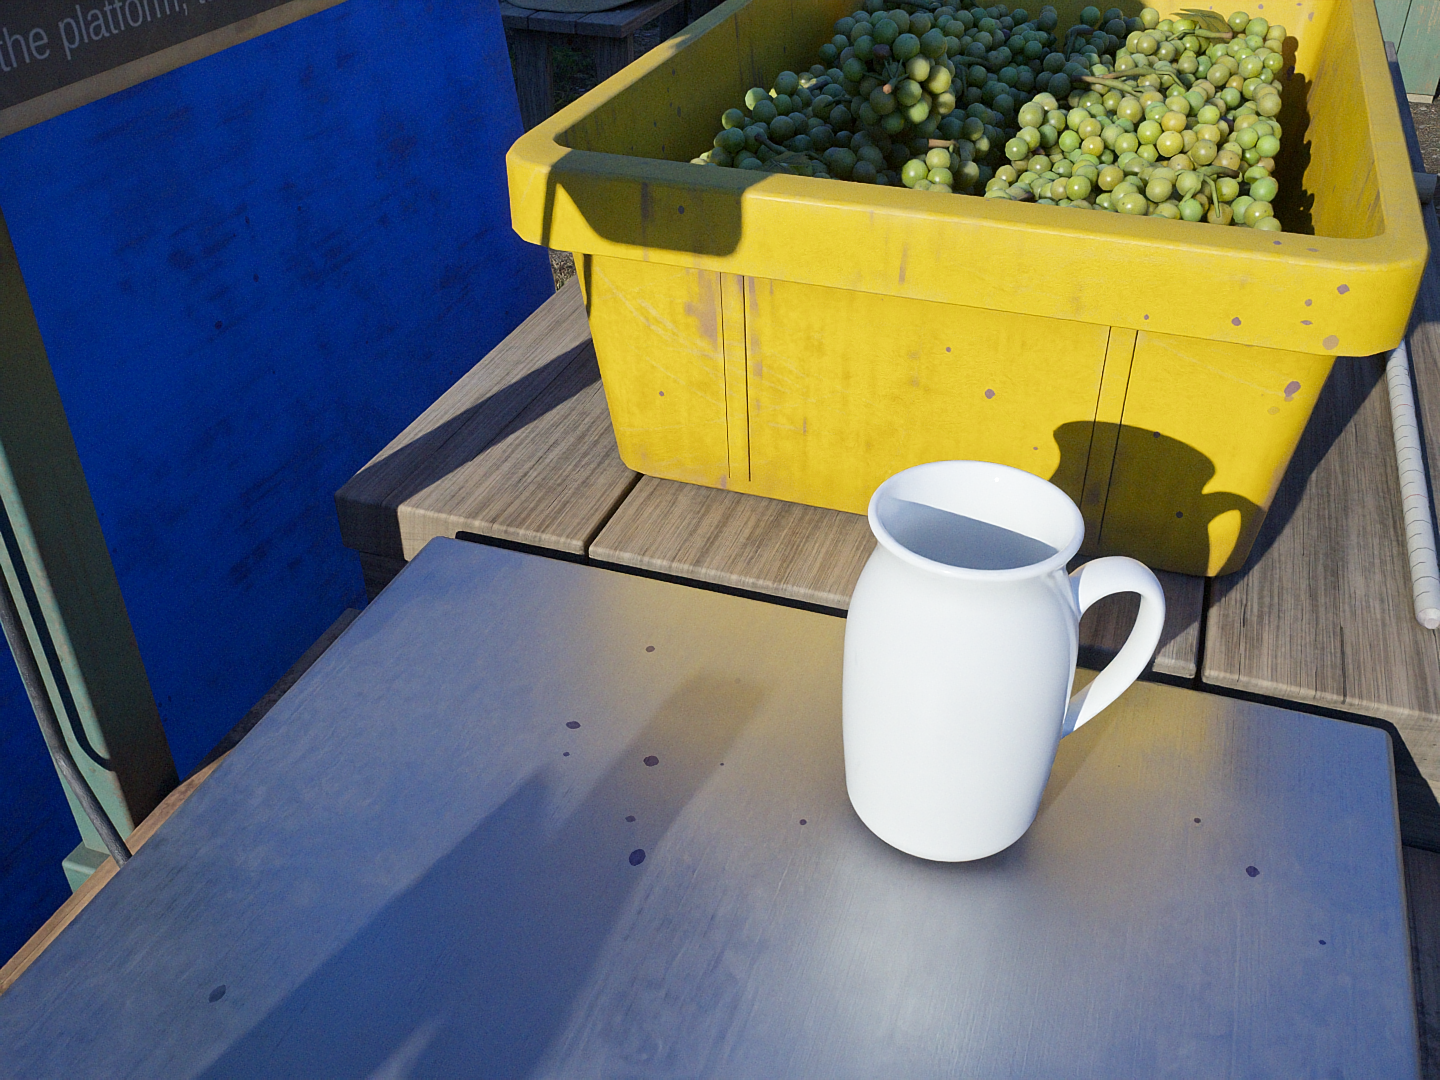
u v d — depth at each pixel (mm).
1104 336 593
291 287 1007
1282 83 1002
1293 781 546
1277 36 941
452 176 1200
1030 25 975
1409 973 470
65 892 848
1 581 540
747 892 497
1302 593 651
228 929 483
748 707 582
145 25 357
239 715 989
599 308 675
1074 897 496
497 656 611
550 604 643
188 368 914
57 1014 453
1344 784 545
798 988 462
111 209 841
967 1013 454
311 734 567
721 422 693
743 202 581
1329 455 760
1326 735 569
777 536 690
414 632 625
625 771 550
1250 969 470
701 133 816
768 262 593
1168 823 527
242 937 480
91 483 843
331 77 1032
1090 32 904
